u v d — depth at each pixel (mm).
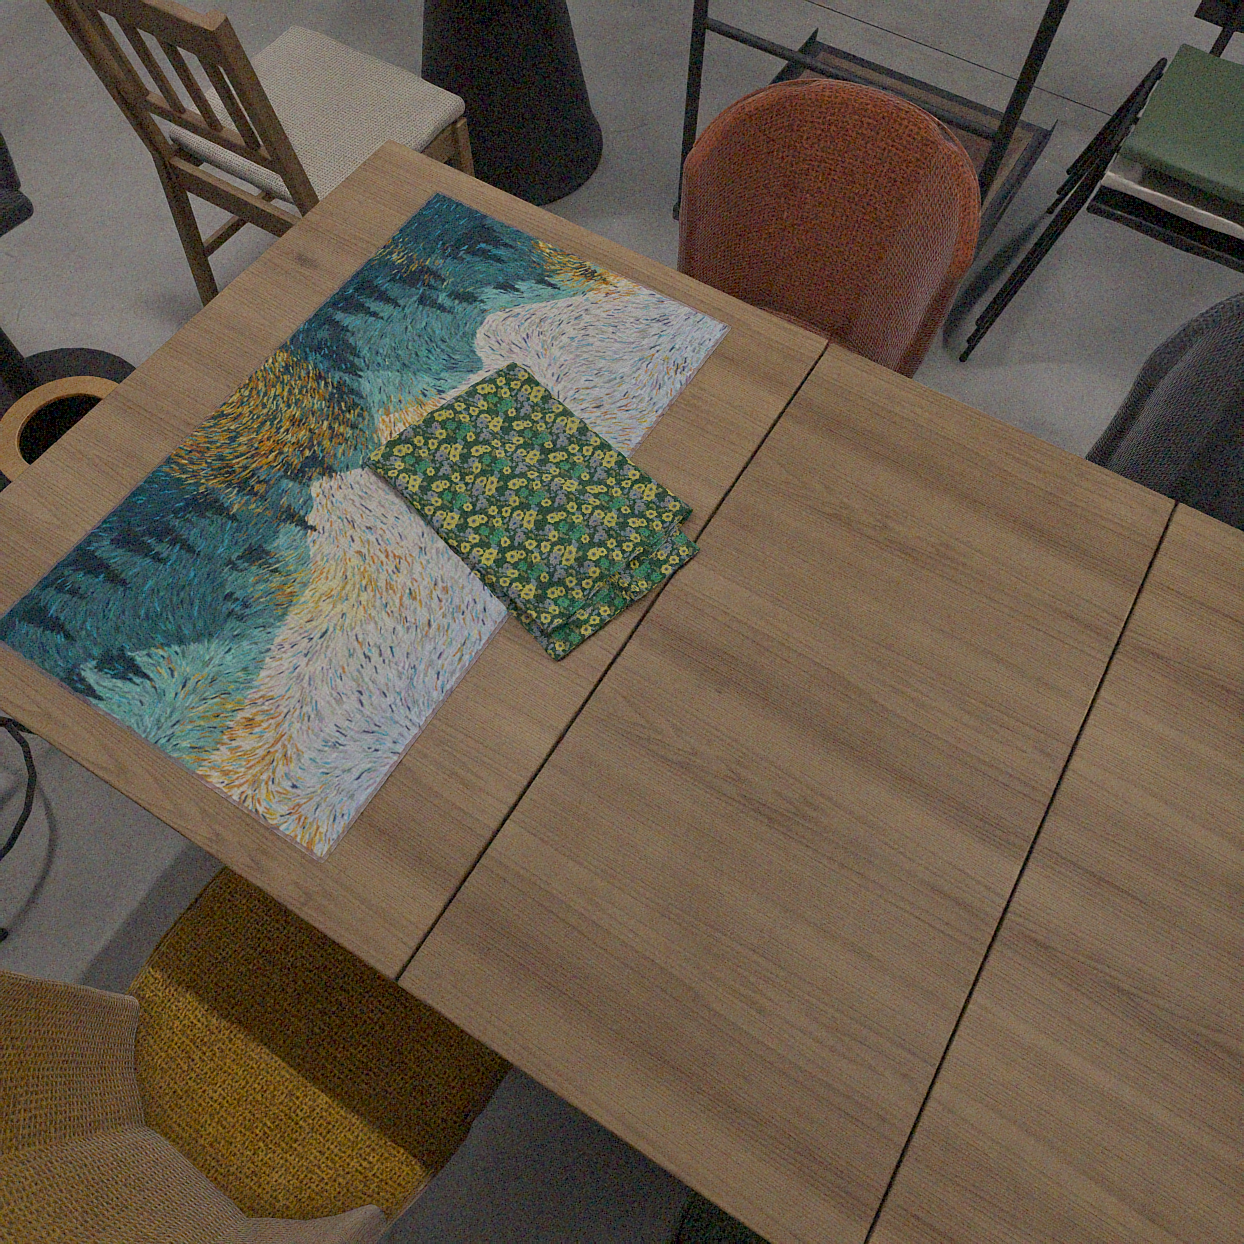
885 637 1040
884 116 1364
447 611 1039
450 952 886
